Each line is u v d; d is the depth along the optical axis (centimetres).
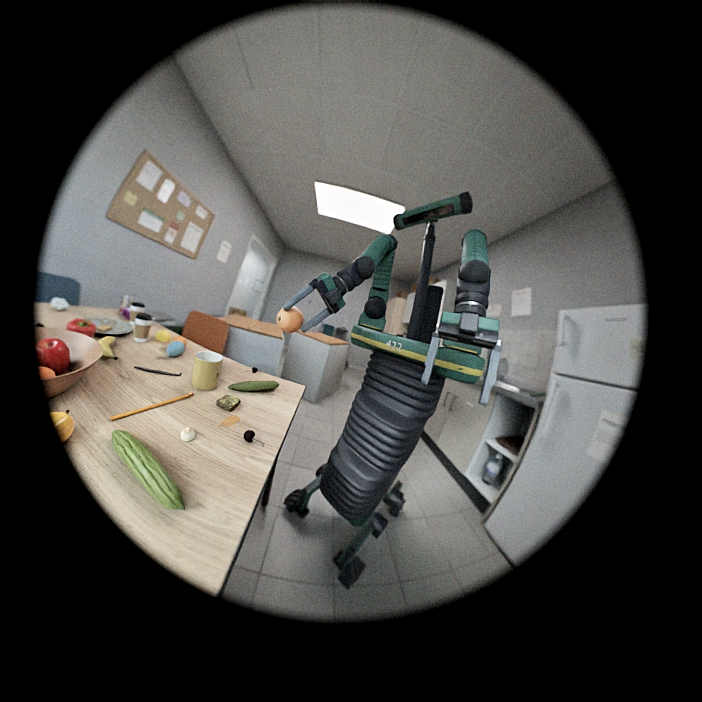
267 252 313.0
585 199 46.7
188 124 69.5
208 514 9.7
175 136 66.5
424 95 54.8
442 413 121.1
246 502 13.5
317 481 55.0
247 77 53.1
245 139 110.7
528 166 62.0
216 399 33.1
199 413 25.9
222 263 195.9
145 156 54.4
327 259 401.1
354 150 113.7
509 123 45.8
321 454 96.7
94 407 10.8
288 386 56.3
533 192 76.3
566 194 57.3
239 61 41.0
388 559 31.4
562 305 71.5
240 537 8.8
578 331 37.6
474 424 85.5
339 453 48.1
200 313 94.6
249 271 486.3
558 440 31.7
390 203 165.2
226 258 200.8
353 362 386.6
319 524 46.1
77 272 38.6
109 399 14.2
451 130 70.0
